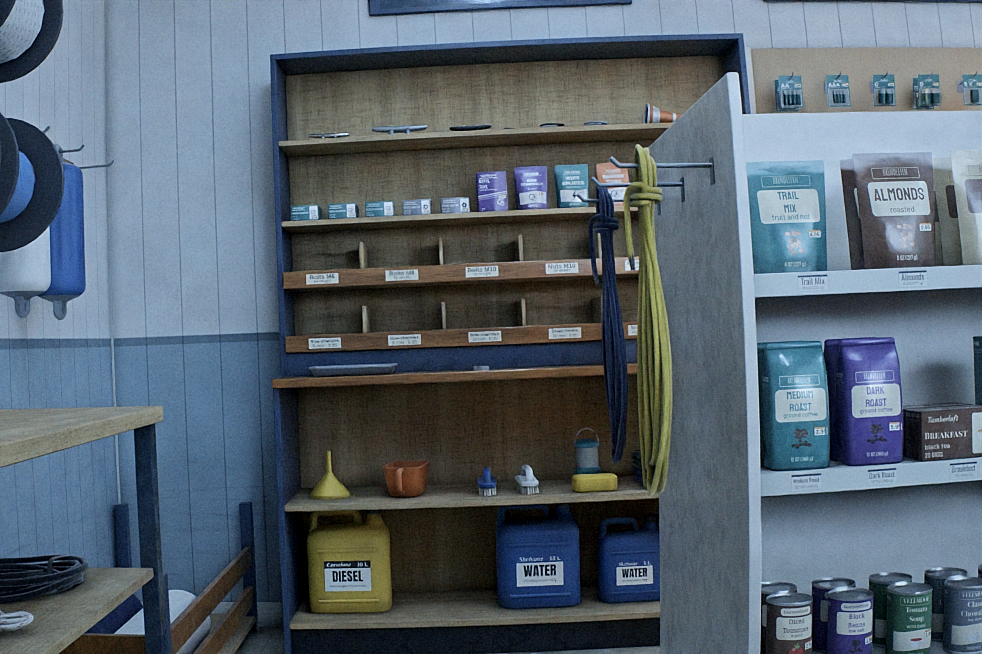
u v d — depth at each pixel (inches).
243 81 151.54
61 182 90.78
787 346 62.69
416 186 148.03
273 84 141.58
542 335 136.58
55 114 132.30
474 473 146.11
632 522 135.38
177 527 150.73
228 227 151.15
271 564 149.20
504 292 146.39
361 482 147.68
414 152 148.19
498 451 145.86
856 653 60.66
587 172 138.10
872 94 141.18
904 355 70.88
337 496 136.74
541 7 147.45
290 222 140.82
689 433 74.71
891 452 60.83
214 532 150.16
